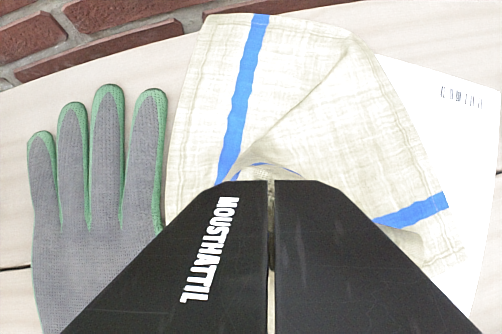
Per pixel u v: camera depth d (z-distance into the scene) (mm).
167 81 279
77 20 364
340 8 281
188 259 70
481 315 213
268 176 102
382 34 272
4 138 284
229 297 61
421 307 56
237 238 76
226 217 82
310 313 57
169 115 272
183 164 260
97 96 269
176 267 68
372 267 66
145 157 249
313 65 269
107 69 288
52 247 242
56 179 259
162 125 260
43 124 283
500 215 229
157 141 255
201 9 399
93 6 351
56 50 405
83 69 291
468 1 274
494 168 237
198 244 74
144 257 71
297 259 69
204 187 249
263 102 266
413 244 113
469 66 259
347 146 246
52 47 397
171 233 78
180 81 278
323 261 68
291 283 64
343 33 273
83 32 385
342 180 242
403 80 260
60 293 235
